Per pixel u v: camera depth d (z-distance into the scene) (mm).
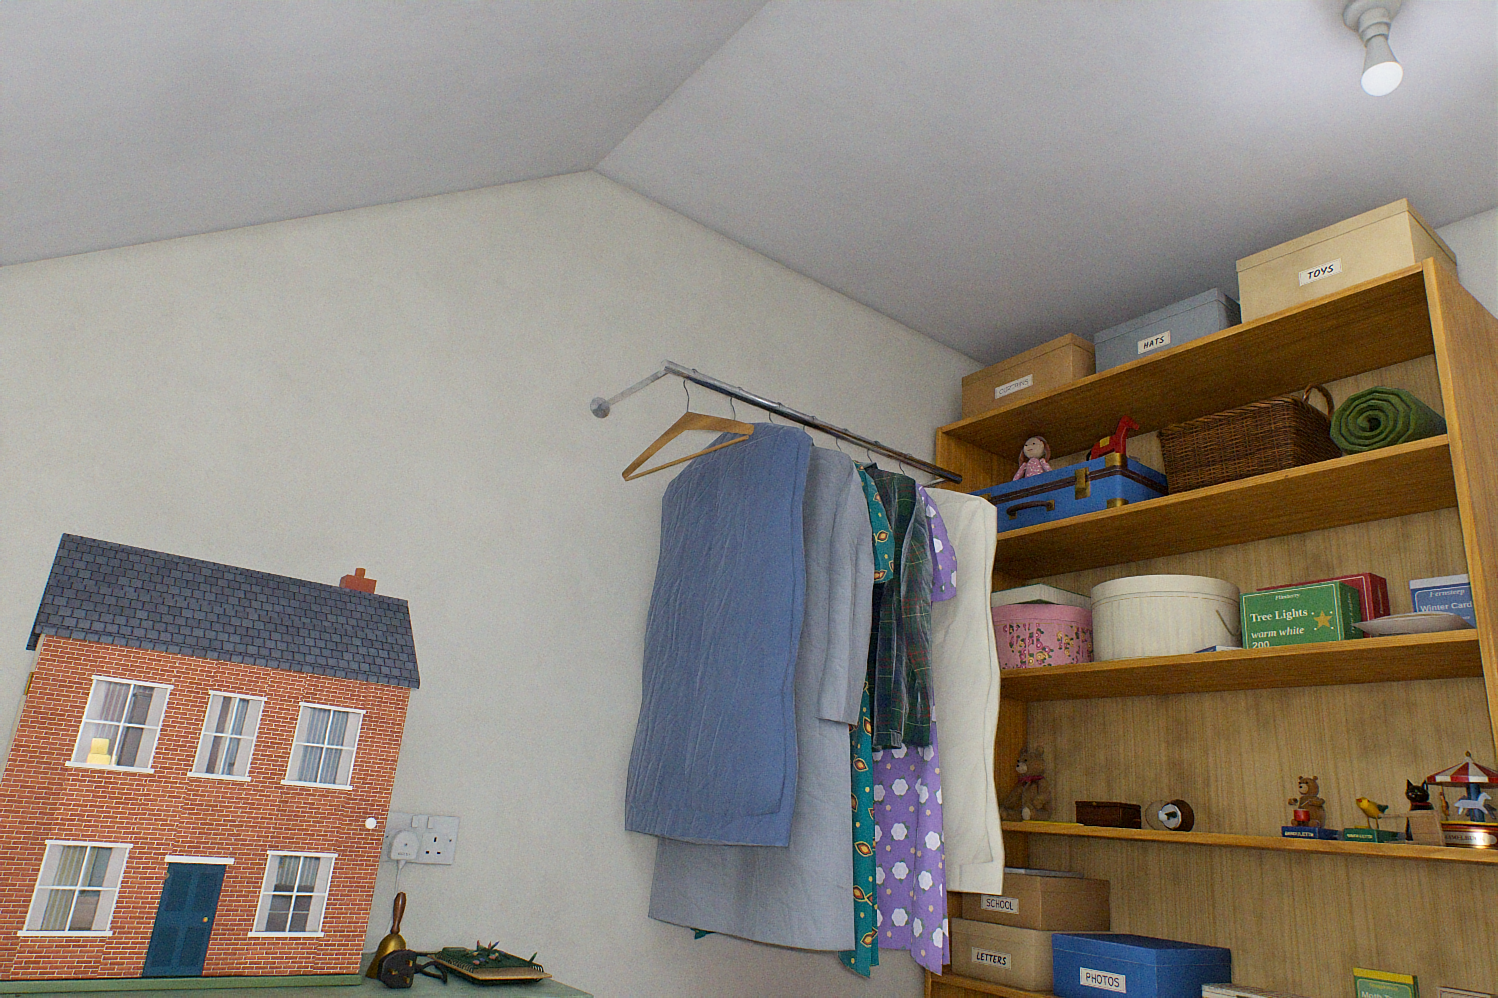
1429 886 2024
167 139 1445
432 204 2110
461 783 1901
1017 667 2556
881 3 1840
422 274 2064
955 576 2074
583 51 1734
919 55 1955
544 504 2129
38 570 1563
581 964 1973
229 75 1350
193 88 1345
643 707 2077
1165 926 2432
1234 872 2335
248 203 1770
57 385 1629
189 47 1252
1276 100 1994
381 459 1933
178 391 1737
